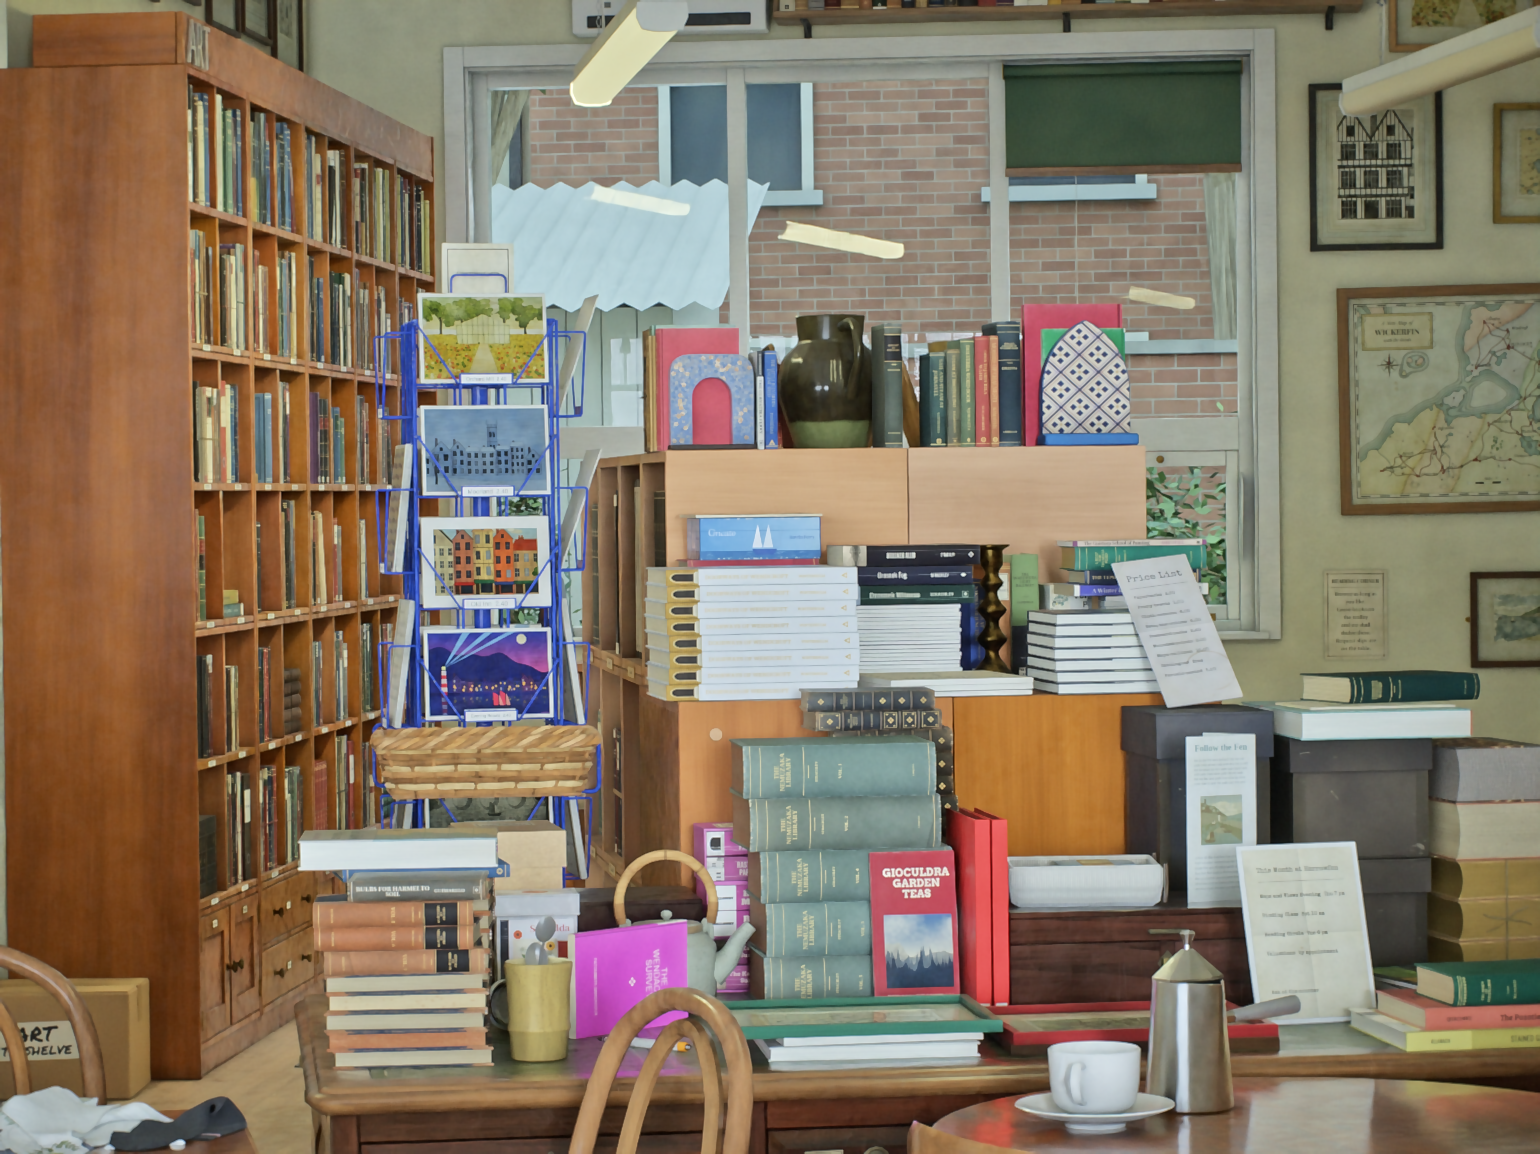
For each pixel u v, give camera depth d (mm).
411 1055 4570
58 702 9830
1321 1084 4447
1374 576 13353
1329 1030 4781
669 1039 4198
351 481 11873
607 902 5138
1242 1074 4540
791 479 5896
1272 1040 4631
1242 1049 4628
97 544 9812
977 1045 4689
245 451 10470
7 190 9814
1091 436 5957
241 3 12578
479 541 5698
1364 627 13360
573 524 5760
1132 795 5379
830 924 5031
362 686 12082
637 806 6573
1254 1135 4101
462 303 5686
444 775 5097
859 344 6015
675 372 5897
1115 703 5432
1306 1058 4565
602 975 4821
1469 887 5253
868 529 5913
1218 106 13460
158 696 9807
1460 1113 4229
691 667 5377
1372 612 13356
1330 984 4857
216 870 10123
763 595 5390
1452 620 13338
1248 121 13472
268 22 12970
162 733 9808
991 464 5936
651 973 4886
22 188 9810
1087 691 5426
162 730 9808
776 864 5021
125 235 9789
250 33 12654
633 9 9318
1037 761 5419
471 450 5689
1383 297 13315
